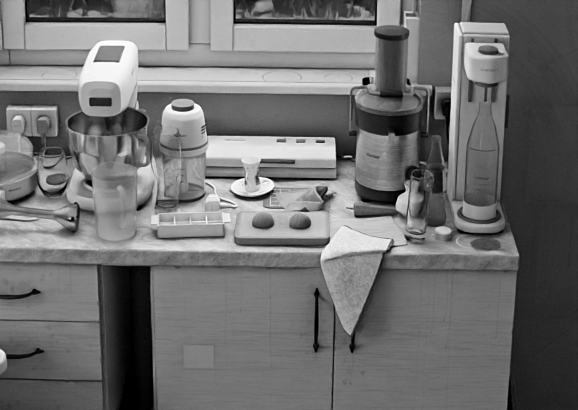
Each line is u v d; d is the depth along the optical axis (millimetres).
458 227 3571
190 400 3624
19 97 3969
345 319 3493
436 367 3582
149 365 4228
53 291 3527
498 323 3539
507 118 3627
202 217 3592
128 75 3614
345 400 3617
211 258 3469
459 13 3870
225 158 3856
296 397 3616
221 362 3586
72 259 3476
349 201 3745
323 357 3577
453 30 3886
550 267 4118
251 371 3593
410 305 3525
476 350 3565
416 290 3511
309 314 3537
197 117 3672
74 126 3739
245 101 3964
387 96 3642
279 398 3618
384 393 3609
